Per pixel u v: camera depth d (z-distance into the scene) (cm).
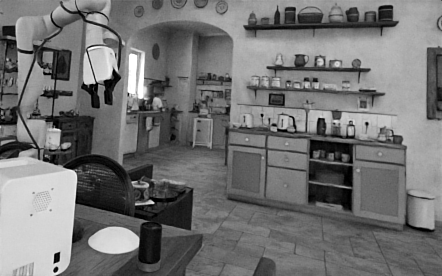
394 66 403.5
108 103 95.5
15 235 73.8
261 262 60.0
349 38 426.0
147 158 665.5
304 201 384.5
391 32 408.2
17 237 74.2
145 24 548.8
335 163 377.5
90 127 558.6
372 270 261.2
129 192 139.4
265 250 284.1
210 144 827.0
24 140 131.8
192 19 516.0
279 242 302.4
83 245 100.7
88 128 553.9
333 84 412.2
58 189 82.5
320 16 426.1
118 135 548.6
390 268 266.5
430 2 395.3
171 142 851.5
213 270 245.0
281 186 395.9
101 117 565.5
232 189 418.3
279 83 442.2
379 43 412.1
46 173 80.4
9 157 116.2
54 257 81.4
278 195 396.3
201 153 771.1
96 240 100.7
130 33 558.7
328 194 417.0
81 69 592.4
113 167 146.9
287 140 398.3
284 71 453.9
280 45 459.4
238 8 488.4
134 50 800.7
